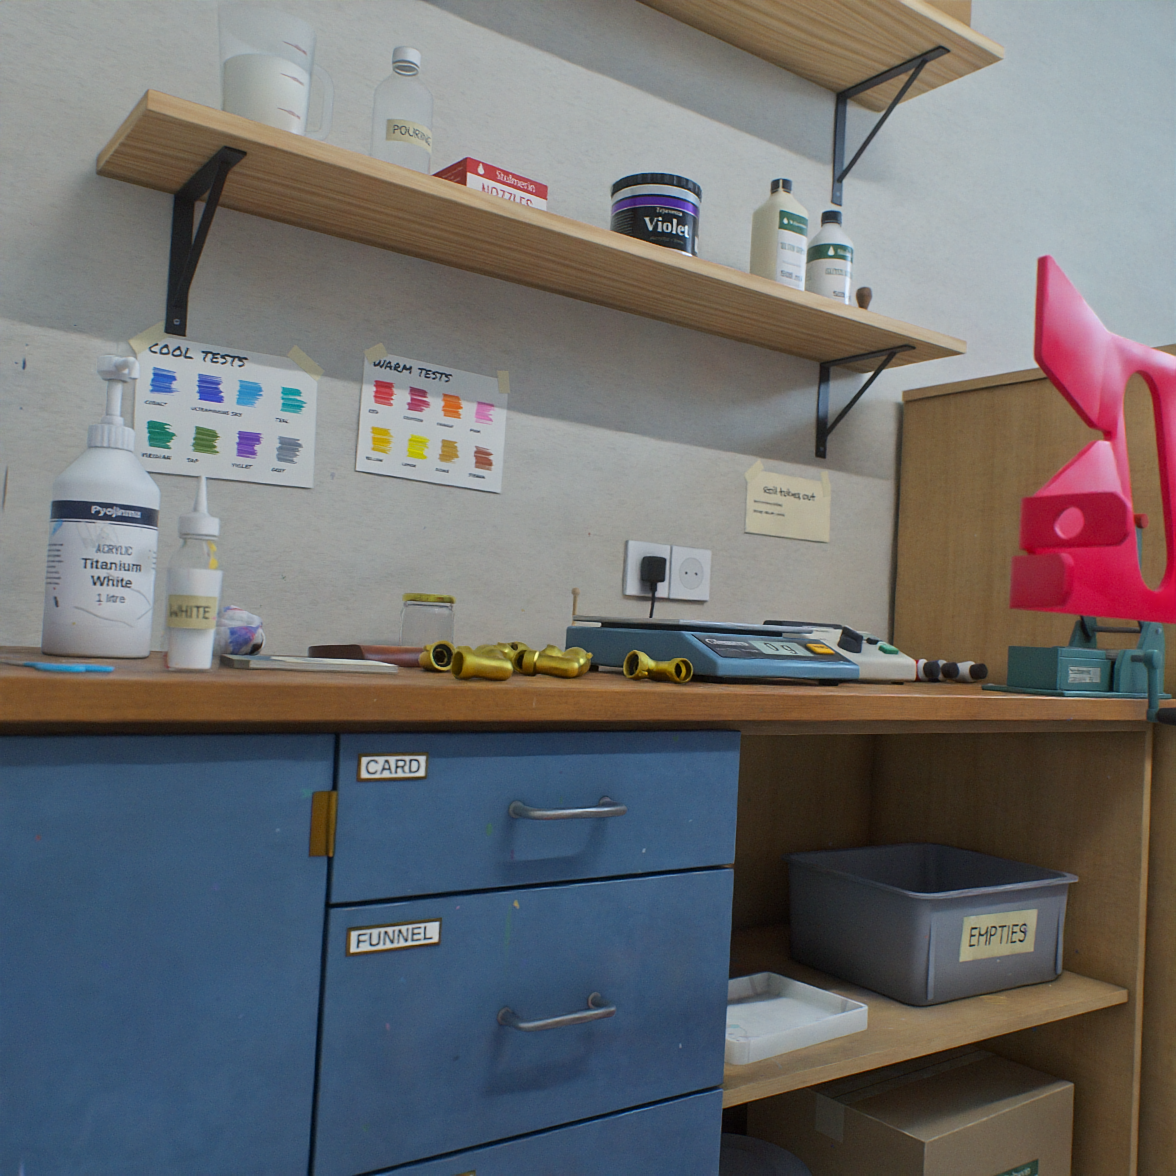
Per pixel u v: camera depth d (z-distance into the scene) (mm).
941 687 1559
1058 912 1637
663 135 1783
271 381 1419
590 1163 1043
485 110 1597
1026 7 2336
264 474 1413
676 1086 1102
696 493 1824
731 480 1868
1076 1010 1551
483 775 976
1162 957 1639
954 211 2202
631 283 1595
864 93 2003
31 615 1264
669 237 1558
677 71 1799
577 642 1453
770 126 1917
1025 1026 1484
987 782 1836
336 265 1470
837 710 1200
